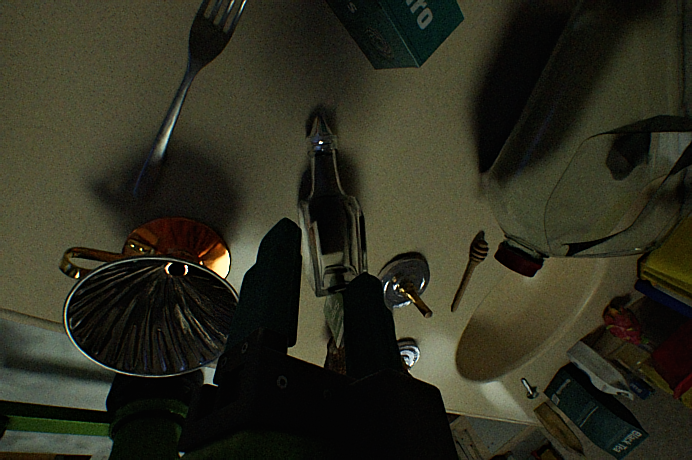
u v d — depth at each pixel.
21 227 0.208
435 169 0.319
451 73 0.270
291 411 0.076
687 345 0.669
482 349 0.754
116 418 0.448
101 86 0.187
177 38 0.189
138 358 0.215
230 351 0.102
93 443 0.583
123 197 0.225
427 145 0.301
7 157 0.186
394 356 0.146
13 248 0.213
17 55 0.164
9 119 0.177
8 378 0.446
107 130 0.200
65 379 0.486
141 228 0.237
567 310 0.707
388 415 0.076
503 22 0.262
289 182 0.269
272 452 0.065
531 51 0.288
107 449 0.606
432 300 0.436
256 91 0.222
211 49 0.193
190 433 0.086
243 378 0.079
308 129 0.251
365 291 0.178
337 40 0.224
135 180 0.222
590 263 0.630
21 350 0.432
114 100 0.193
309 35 0.216
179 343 0.234
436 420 0.086
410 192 0.323
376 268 0.362
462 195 0.352
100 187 0.216
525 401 0.881
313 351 0.398
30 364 0.449
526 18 0.268
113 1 0.168
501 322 0.799
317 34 0.217
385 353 0.143
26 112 0.178
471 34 0.258
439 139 0.302
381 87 0.255
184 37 0.190
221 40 0.195
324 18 0.214
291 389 0.080
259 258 0.146
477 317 0.800
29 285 0.230
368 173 0.293
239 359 0.094
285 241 0.135
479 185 0.354
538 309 0.762
